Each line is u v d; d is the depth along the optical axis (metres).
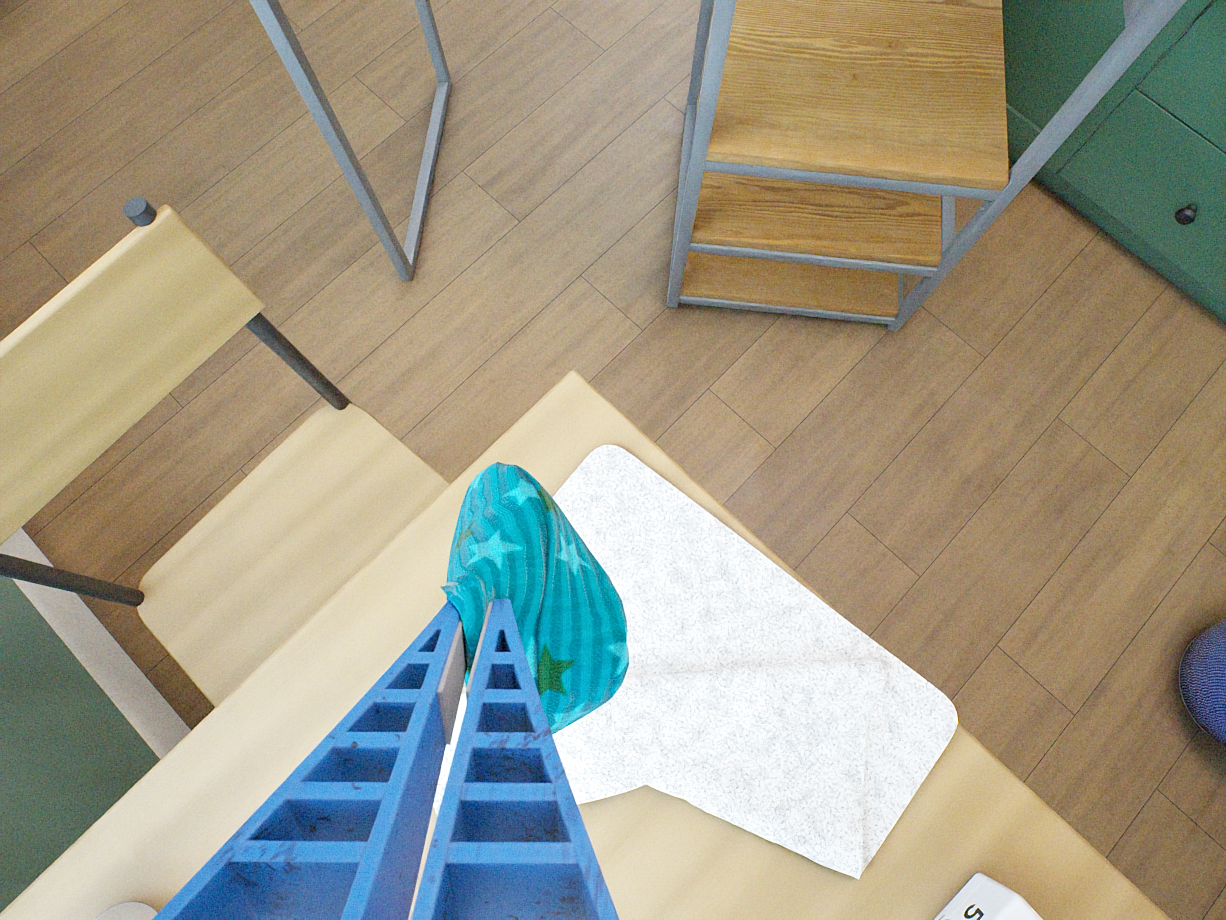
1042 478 1.401
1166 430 1.427
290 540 0.903
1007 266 1.512
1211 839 1.246
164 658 1.306
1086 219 1.541
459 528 0.217
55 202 1.532
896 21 1.079
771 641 0.595
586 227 1.526
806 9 1.083
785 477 1.397
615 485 0.626
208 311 0.693
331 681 0.588
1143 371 1.457
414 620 0.601
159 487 1.383
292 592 0.887
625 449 0.638
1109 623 1.335
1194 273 1.422
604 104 1.601
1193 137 1.245
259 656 0.868
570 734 0.559
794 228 1.241
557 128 1.585
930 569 1.357
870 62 1.061
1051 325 1.480
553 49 1.636
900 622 1.332
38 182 1.544
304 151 1.566
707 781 0.559
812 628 0.598
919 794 0.571
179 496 1.379
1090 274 1.509
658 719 0.567
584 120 1.591
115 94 1.599
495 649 0.158
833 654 0.593
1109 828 1.249
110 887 0.550
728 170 1.056
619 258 1.509
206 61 1.622
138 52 1.627
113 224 1.520
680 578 0.607
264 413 1.421
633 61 1.630
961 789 0.572
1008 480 1.400
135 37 1.637
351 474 0.924
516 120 1.589
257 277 1.492
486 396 1.433
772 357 1.458
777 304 1.433
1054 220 1.540
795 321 1.477
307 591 0.888
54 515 1.368
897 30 1.075
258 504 0.913
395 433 1.413
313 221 1.525
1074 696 1.303
